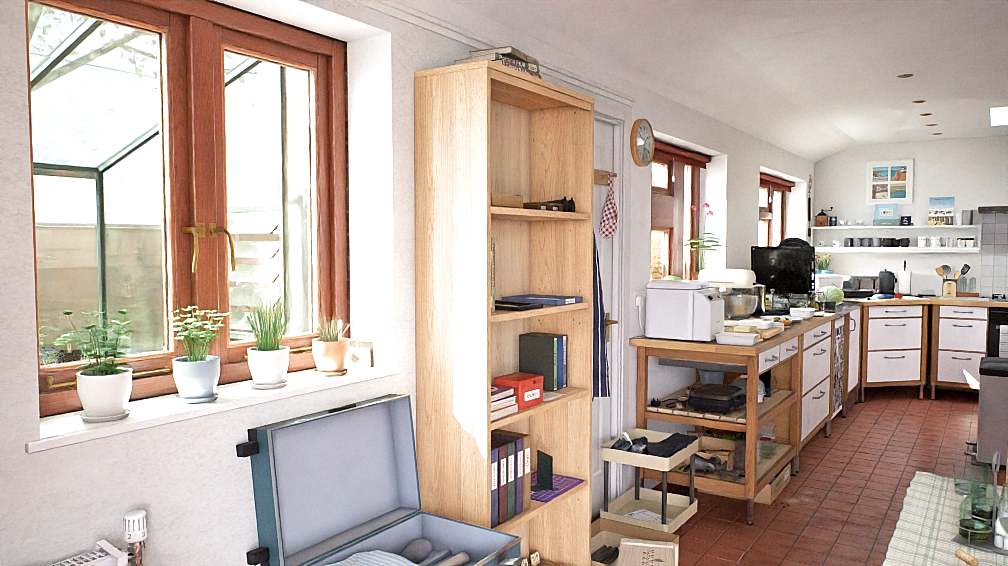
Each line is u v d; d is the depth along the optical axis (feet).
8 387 4.721
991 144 22.354
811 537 11.555
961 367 21.269
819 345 16.184
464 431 7.697
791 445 14.541
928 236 23.353
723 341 11.961
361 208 7.907
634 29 10.706
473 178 7.482
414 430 8.074
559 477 9.598
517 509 8.280
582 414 9.518
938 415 19.803
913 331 21.581
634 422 13.081
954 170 22.910
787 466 14.106
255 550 6.105
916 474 6.575
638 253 12.990
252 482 6.314
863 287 23.243
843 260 24.775
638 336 12.991
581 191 9.375
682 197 16.460
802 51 12.568
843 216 24.711
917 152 23.437
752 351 11.602
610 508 11.793
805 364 15.027
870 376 21.355
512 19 9.244
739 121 17.165
